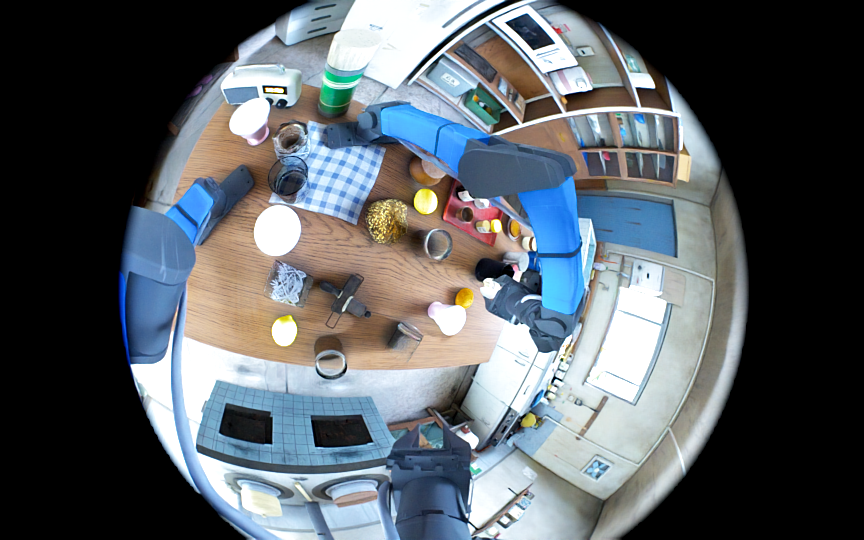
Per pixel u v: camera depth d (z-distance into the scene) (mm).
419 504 73
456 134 181
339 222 374
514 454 1592
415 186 452
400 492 103
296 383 969
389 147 381
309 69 423
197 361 470
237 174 192
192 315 181
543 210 170
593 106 522
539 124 944
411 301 534
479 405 1845
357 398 1250
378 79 680
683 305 662
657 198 927
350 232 394
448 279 591
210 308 219
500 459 1503
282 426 659
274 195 270
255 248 275
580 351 1585
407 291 519
